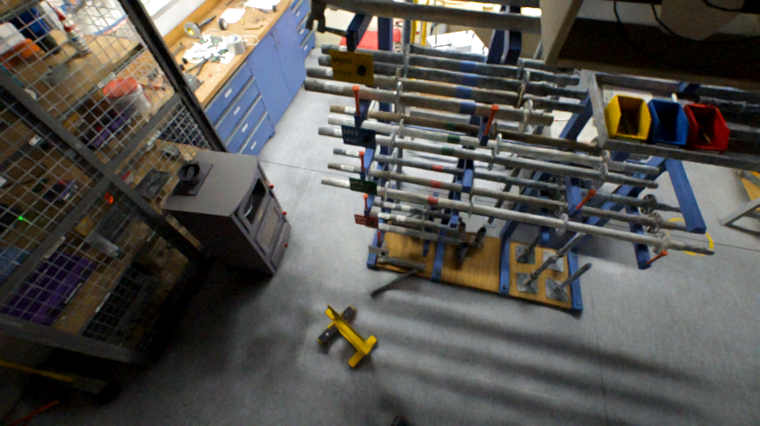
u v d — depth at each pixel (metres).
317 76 1.373
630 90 1.335
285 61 3.204
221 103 2.412
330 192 2.885
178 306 2.210
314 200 2.837
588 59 0.482
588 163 1.534
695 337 2.179
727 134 1.094
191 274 2.353
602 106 1.281
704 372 2.060
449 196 2.290
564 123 2.275
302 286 2.396
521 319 2.252
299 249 2.568
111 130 1.825
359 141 1.373
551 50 0.479
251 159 1.964
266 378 2.055
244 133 2.766
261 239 2.144
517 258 2.465
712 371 2.063
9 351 1.897
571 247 2.232
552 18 0.500
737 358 2.104
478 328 2.220
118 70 1.548
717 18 0.433
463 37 2.632
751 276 2.420
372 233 2.646
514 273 2.403
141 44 1.636
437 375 2.059
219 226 1.875
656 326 2.220
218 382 2.044
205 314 2.284
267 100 3.019
